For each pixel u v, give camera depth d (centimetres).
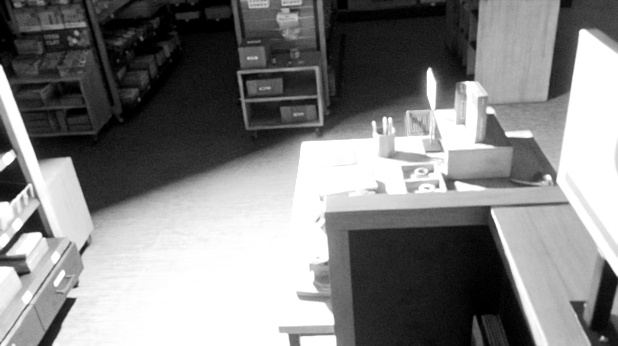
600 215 56.9
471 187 208.4
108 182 391.1
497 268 89.7
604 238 56.2
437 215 84.9
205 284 288.1
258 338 252.8
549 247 74.1
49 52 443.7
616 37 567.5
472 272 90.3
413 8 686.1
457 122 225.0
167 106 505.5
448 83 497.9
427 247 88.3
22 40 433.7
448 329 96.8
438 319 95.7
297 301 163.0
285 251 306.6
